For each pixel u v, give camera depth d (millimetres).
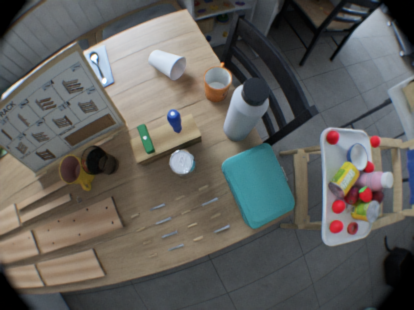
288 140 1418
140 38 714
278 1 926
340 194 574
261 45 588
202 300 1215
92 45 1056
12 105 376
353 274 1221
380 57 1618
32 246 549
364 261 1238
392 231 1276
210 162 631
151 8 1064
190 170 505
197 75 682
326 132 654
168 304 1204
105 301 1188
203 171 626
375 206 507
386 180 456
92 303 1176
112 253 577
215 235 593
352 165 567
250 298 1216
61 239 563
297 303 1195
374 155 833
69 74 417
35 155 547
